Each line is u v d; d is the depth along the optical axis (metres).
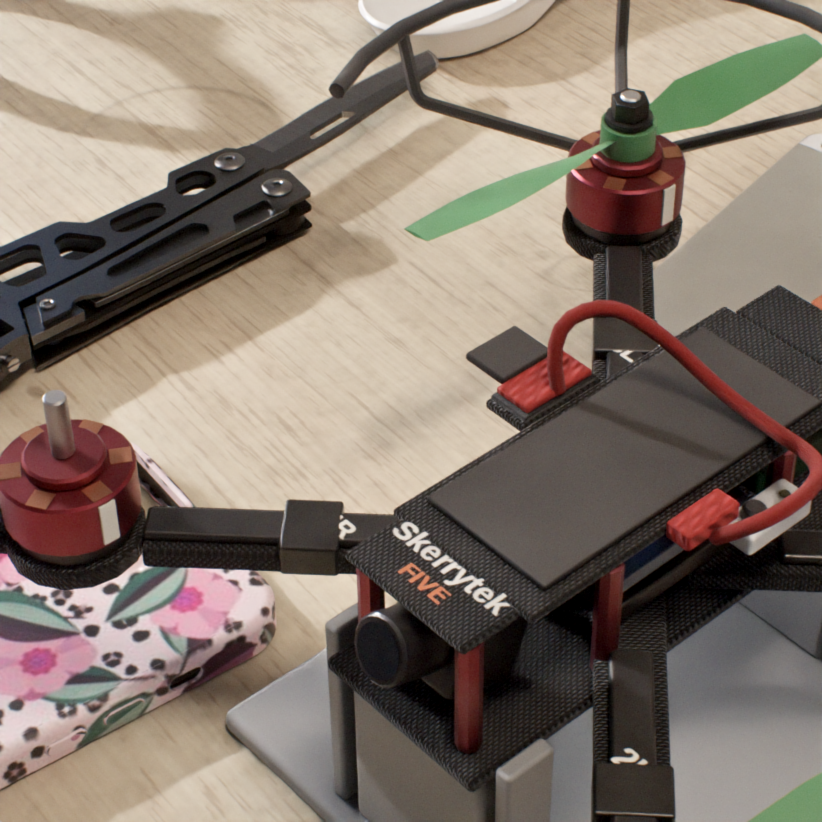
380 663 0.375
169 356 0.560
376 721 0.408
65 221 0.581
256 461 0.528
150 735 0.461
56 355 0.555
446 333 0.566
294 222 0.594
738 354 0.420
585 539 0.381
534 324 0.568
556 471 0.395
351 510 0.514
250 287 0.582
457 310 0.573
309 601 0.491
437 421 0.539
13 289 0.558
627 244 0.493
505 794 0.380
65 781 0.451
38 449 0.413
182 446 0.532
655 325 0.404
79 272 0.564
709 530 0.384
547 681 0.398
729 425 0.404
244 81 0.662
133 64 0.671
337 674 0.403
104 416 0.542
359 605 0.390
